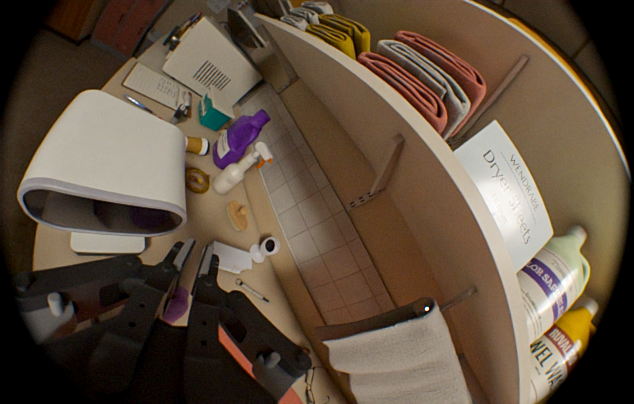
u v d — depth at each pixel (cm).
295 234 52.8
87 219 6.7
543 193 13.6
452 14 14.0
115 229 10.4
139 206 10.5
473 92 14.8
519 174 8.8
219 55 52.3
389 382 10.6
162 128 15.9
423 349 10.2
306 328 42.9
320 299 44.7
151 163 12.8
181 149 18.8
